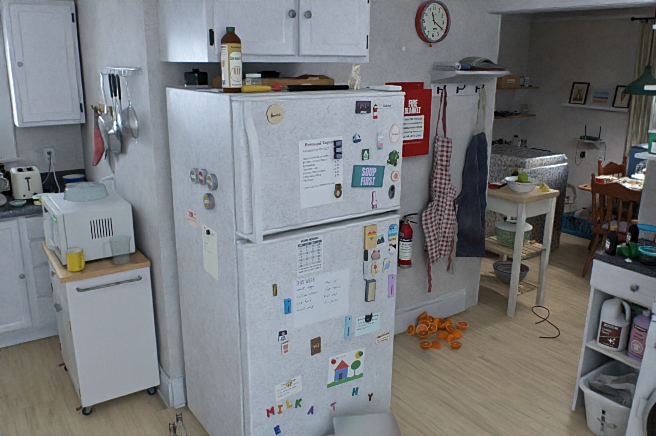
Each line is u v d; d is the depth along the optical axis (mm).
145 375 2952
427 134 3433
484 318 4010
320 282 2268
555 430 2779
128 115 2559
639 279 2522
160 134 2580
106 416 2855
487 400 3033
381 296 2493
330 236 2246
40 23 3395
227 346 2305
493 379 3236
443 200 3590
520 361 3432
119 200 2902
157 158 2598
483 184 3776
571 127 6218
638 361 2640
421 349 3573
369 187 2306
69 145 3945
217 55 2072
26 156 3802
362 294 2422
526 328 3861
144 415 2871
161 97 2543
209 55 2055
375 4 3091
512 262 3951
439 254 3662
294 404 2340
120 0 2686
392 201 2400
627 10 5502
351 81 2351
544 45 6343
